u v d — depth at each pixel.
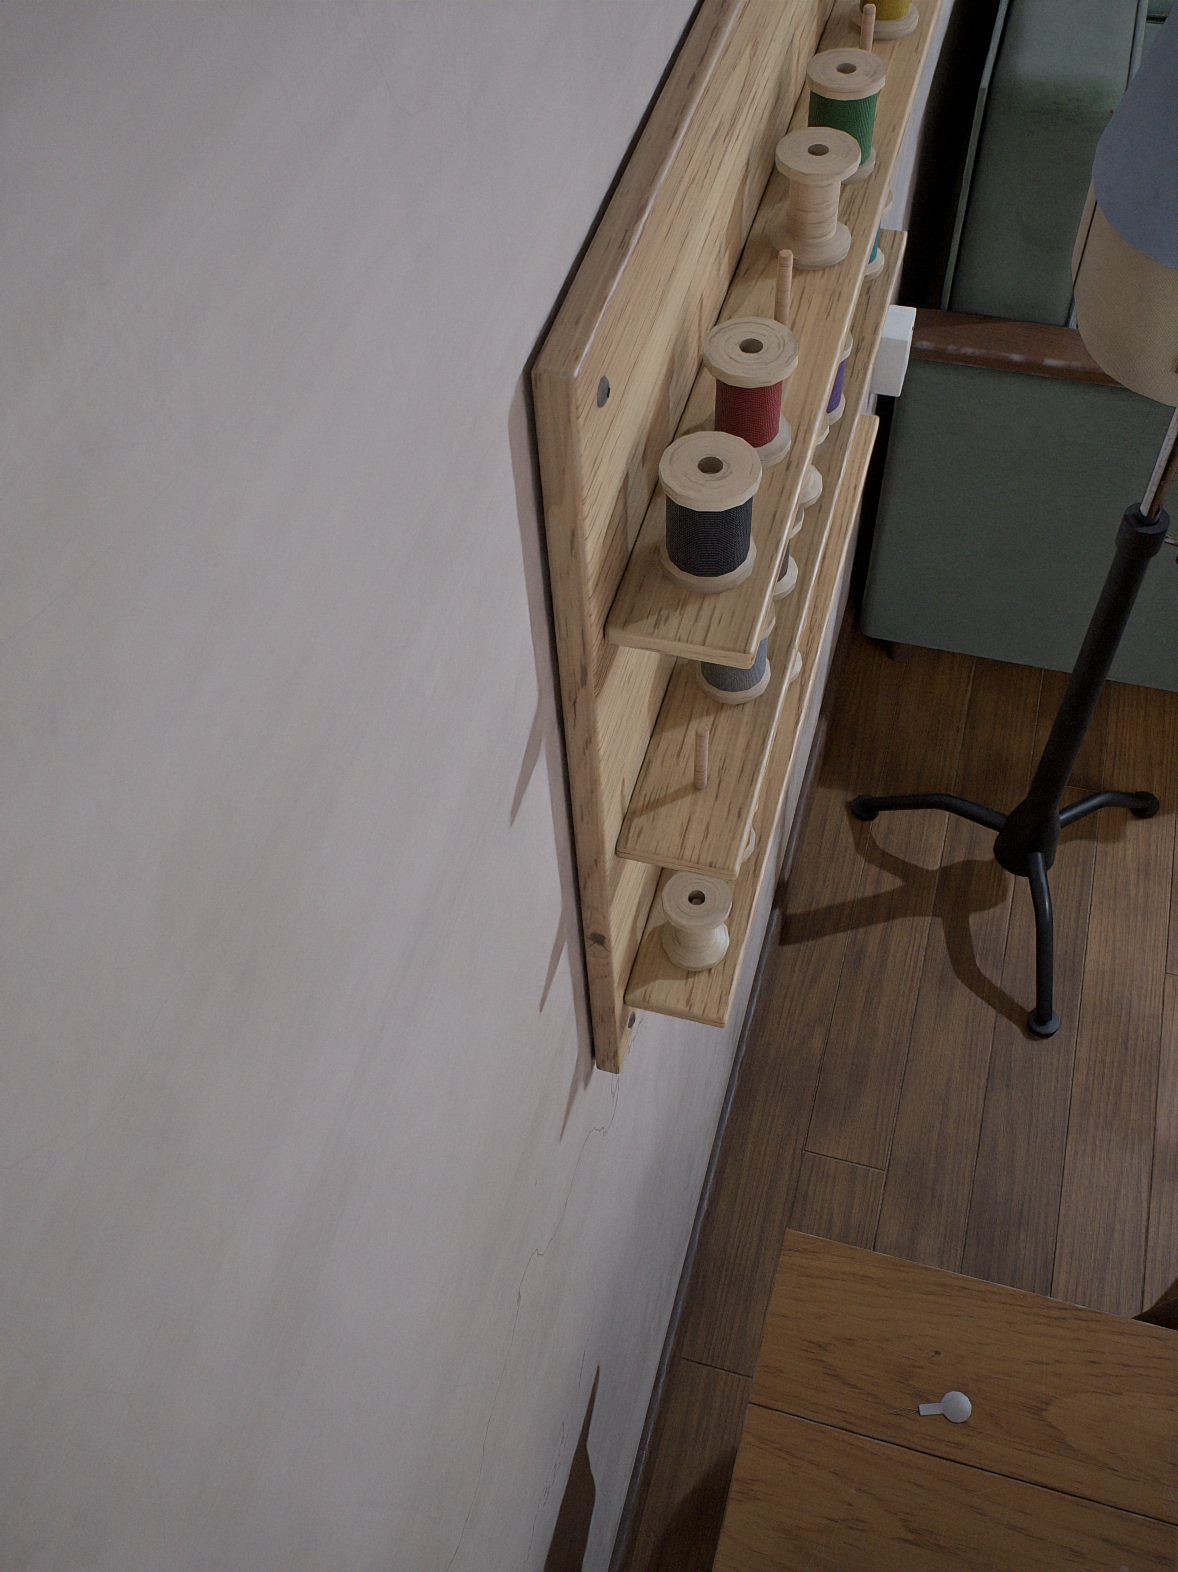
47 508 0.176
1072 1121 1.753
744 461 0.418
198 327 0.202
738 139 0.488
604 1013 0.623
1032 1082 1.785
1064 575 1.931
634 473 0.434
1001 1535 0.823
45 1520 0.230
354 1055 0.333
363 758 0.299
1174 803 2.012
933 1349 0.883
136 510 0.196
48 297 0.168
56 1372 0.223
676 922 0.607
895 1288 0.905
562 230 0.361
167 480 0.202
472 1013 0.433
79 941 0.204
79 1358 0.230
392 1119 0.374
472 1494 0.598
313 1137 0.317
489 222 0.308
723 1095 1.659
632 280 0.383
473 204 0.296
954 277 1.747
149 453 0.196
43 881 0.192
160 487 0.200
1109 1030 1.820
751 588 0.440
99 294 0.177
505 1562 0.729
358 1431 0.403
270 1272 0.308
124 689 0.202
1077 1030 1.823
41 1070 0.201
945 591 2.014
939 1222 1.690
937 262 2.090
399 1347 0.429
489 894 0.424
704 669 0.566
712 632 0.431
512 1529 0.729
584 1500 1.051
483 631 0.364
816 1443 0.856
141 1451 0.261
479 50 0.283
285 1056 0.291
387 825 0.323
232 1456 0.308
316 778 0.277
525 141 0.320
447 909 0.384
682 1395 1.593
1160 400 1.128
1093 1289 1.638
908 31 0.621
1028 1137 1.744
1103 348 1.131
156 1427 0.265
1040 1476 0.840
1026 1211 1.693
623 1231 0.944
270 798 0.258
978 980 1.868
